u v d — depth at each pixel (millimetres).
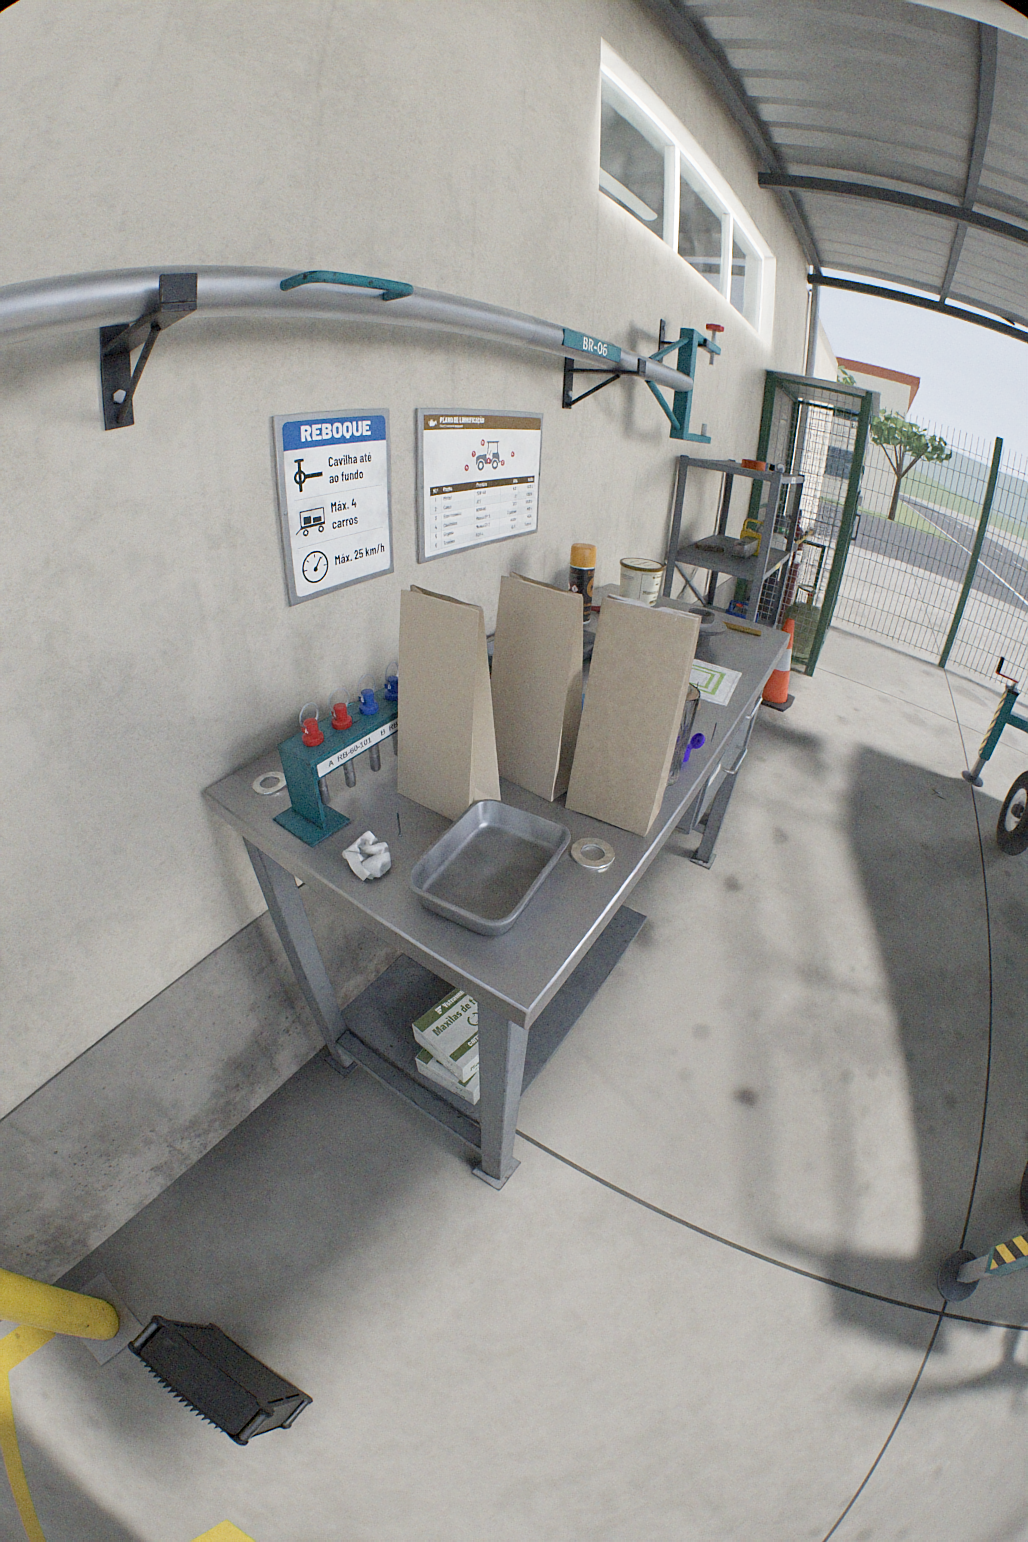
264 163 383
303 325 603
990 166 604
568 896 653
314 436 714
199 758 787
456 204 655
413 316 592
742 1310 784
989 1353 473
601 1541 326
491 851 706
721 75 757
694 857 1975
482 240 748
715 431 2149
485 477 1072
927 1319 635
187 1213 909
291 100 322
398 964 1383
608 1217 1005
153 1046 848
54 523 467
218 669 761
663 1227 976
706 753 918
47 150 157
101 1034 744
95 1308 587
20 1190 589
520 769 811
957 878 1874
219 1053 1011
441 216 652
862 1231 885
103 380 425
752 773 2443
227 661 769
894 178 1123
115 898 720
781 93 802
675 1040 1391
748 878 1900
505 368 979
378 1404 618
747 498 3011
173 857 799
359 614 961
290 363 624
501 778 840
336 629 930
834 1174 1027
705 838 1904
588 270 1020
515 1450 545
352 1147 1122
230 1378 487
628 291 1188
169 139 263
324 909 1168
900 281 2423
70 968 670
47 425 401
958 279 1904
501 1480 480
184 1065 929
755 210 1659
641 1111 1225
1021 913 1686
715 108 1002
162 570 621
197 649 717
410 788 782
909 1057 1269
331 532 825
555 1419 609
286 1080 1247
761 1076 1284
